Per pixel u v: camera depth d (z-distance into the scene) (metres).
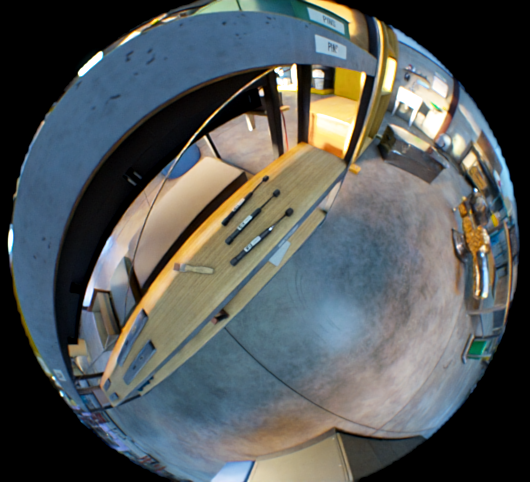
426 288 0.566
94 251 0.239
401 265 0.678
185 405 0.542
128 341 0.296
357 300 0.683
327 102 0.901
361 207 0.872
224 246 0.366
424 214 0.735
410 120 1.215
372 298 0.664
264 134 1.397
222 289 0.327
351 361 0.556
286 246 0.724
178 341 0.294
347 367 0.546
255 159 1.226
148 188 1.513
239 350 0.699
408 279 0.634
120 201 0.257
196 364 0.689
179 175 1.371
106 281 1.124
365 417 0.311
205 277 0.345
